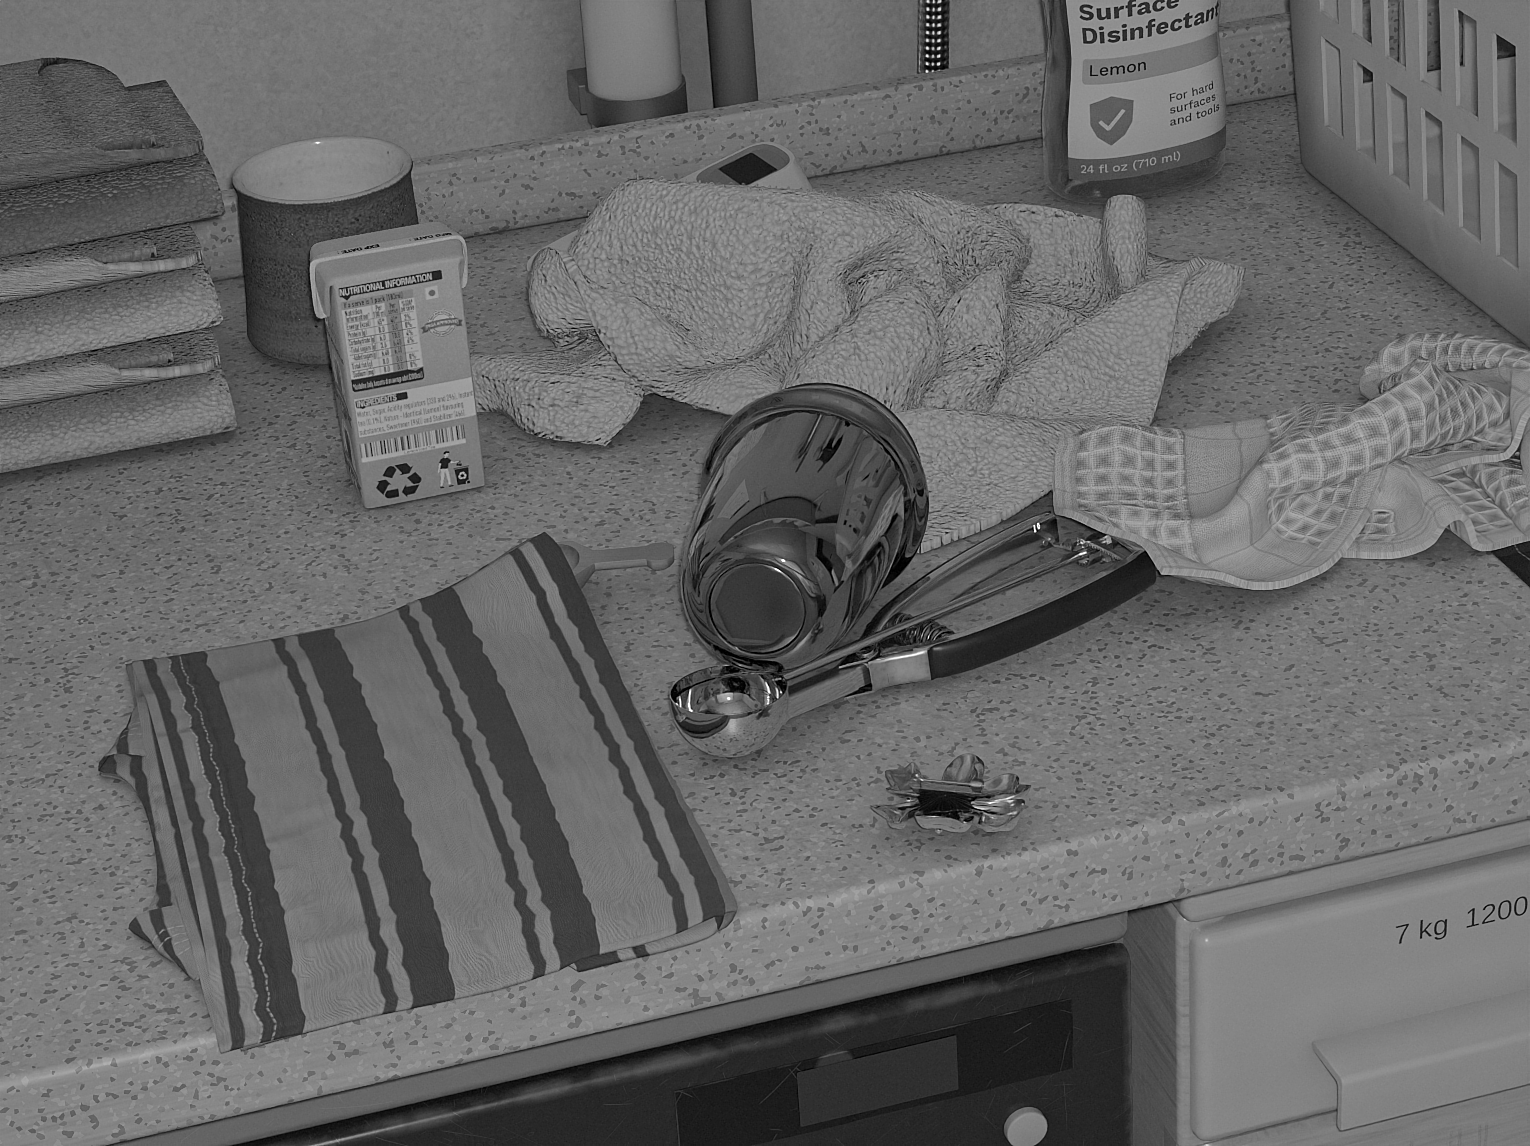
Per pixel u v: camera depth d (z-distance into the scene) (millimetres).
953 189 1661
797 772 1198
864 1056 1220
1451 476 1354
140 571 1363
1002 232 1480
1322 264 1555
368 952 1105
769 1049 1207
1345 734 1198
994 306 1431
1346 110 1583
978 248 1476
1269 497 1306
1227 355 1476
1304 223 1597
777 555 1178
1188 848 1163
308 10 1687
